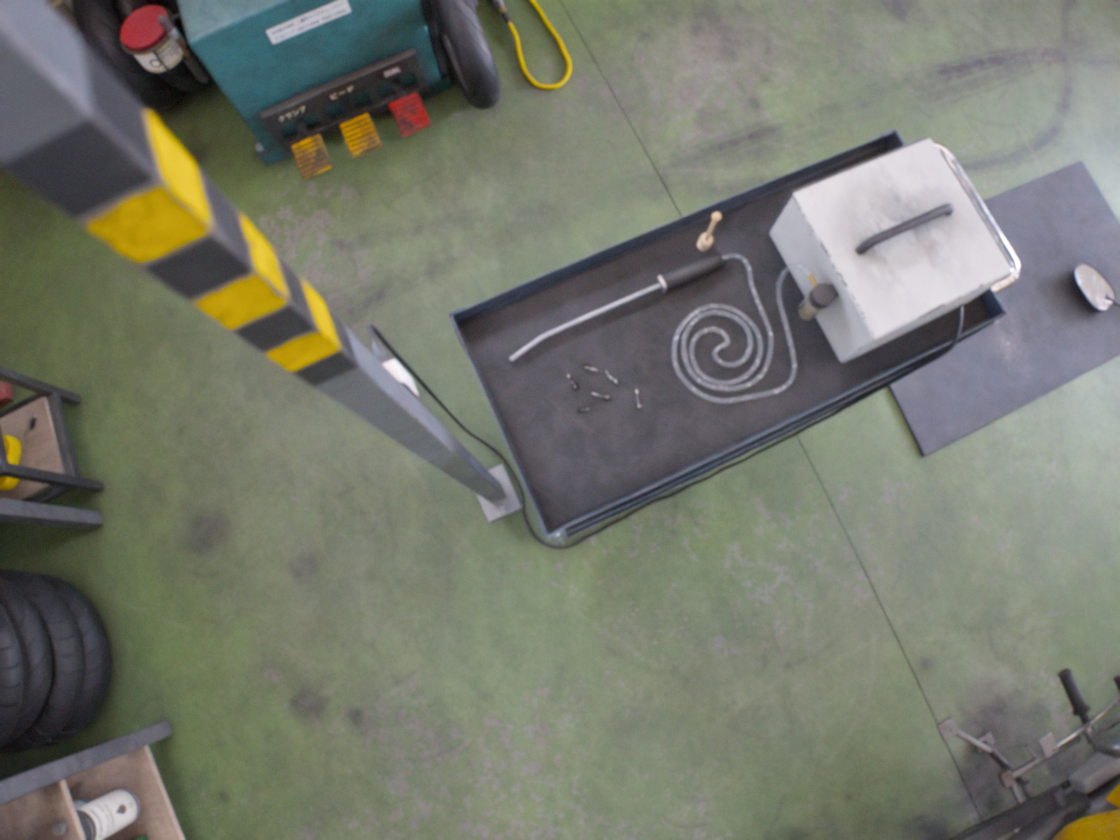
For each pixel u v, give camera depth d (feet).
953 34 7.130
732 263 3.798
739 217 3.861
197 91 6.919
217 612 5.742
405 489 6.001
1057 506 5.975
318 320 1.559
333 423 6.127
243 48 5.242
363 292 6.404
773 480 6.033
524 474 3.544
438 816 5.385
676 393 3.634
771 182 3.808
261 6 4.997
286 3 5.044
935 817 5.369
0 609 4.604
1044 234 6.561
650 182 6.667
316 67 5.807
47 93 0.679
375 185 6.653
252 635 5.703
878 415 6.165
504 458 6.047
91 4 5.483
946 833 5.335
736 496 6.001
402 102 6.320
